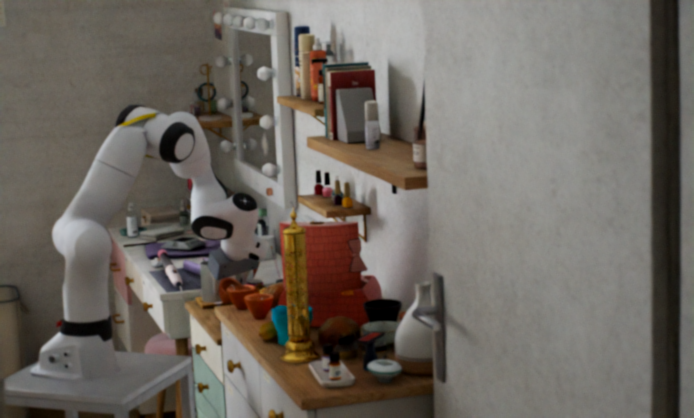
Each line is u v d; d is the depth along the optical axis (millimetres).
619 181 2172
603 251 2245
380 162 3342
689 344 2045
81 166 5904
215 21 5397
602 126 2211
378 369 3137
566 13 2297
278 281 4323
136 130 3595
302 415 3120
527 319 2558
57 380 3585
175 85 5964
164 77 5946
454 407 2963
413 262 3739
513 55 2517
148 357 3766
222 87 5862
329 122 3789
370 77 3769
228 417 3936
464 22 2726
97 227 3508
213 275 4103
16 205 5852
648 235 2097
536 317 2519
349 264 3562
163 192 6016
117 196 3568
